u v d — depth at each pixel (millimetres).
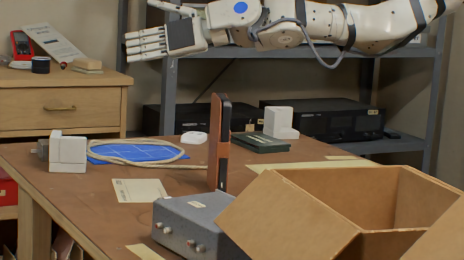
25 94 2538
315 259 750
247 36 1760
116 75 2712
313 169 955
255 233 850
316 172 957
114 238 1068
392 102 3754
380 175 987
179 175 1389
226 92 3470
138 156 1488
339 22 1758
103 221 1131
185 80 3368
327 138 3235
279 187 886
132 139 1604
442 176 3497
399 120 3719
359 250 746
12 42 2908
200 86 3406
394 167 991
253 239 844
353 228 746
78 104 2625
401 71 3692
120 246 1040
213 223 973
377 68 3818
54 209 1191
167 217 1024
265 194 895
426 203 943
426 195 942
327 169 961
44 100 2570
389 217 1004
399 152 3729
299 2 1748
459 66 3382
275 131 1707
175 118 2943
